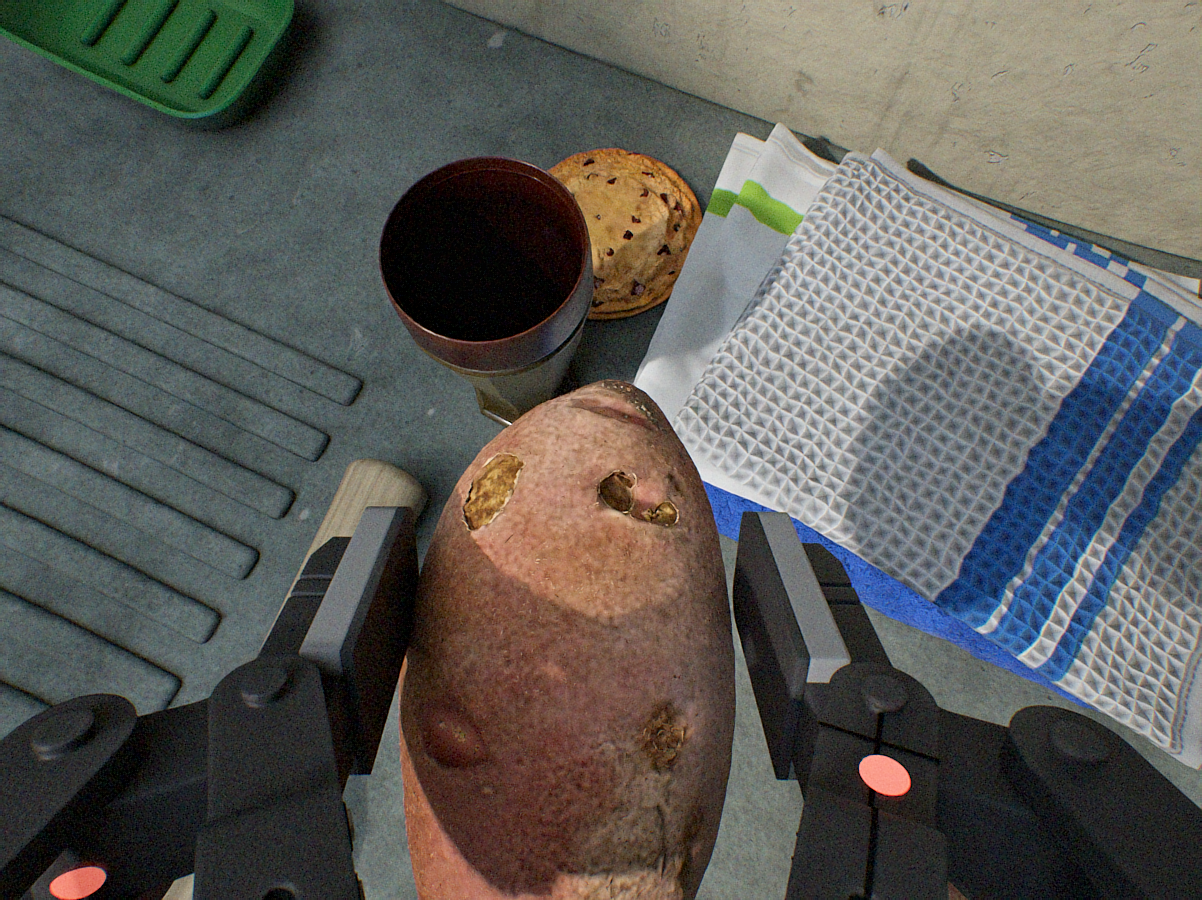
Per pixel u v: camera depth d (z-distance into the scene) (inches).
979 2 11.54
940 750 3.66
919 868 2.73
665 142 14.97
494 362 9.59
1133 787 3.31
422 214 10.20
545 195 10.11
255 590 12.88
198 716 3.76
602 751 4.52
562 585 4.71
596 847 4.49
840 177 13.55
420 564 12.87
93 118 15.70
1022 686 11.92
